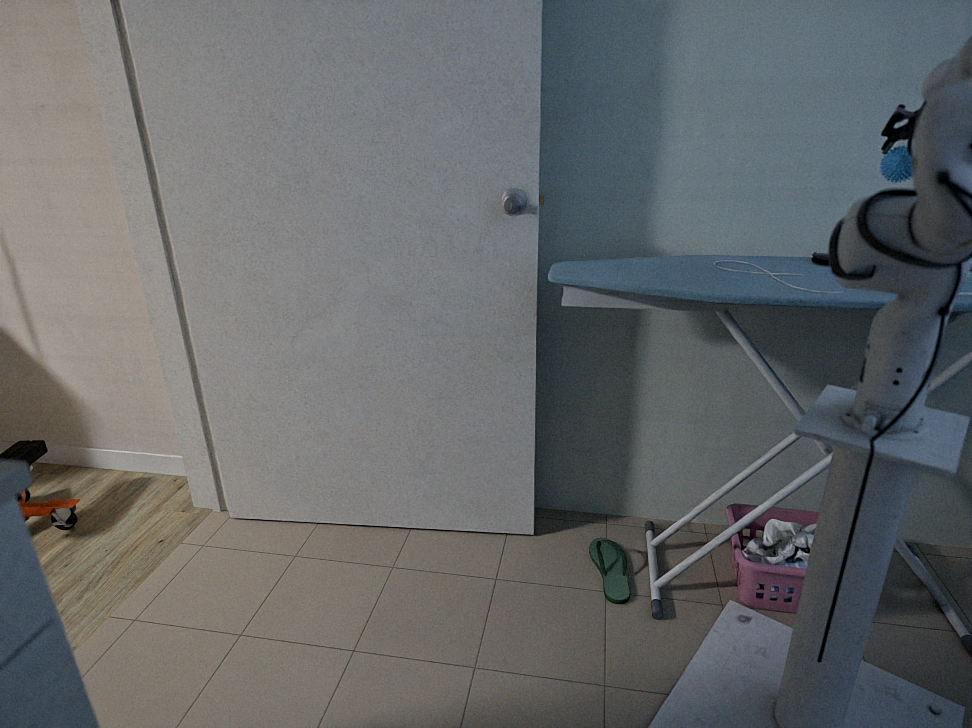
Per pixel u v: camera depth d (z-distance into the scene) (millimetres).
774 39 1435
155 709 1376
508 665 1469
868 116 1459
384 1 1390
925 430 988
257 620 1611
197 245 1660
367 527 1960
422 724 1332
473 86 1437
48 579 1765
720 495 1720
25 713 688
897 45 1398
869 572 1079
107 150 1833
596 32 1493
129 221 1713
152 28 1464
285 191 1578
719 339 1722
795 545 1601
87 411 2228
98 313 2059
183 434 1965
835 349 1677
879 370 976
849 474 1041
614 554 1805
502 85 1429
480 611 1627
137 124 1593
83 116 1806
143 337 2063
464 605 1648
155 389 2136
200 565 1809
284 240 1628
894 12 1376
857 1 1380
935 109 672
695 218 1613
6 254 2035
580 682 1423
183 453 1994
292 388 1795
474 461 1822
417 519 1925
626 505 1978
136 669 1476
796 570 1520
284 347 1748
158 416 2179
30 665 691
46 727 716
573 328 1786
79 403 2221
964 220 717
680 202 1605
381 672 1457
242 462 1915
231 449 1901
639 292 1335
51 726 723
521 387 1715
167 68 1495
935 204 714
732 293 1265
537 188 1508
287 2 1412
